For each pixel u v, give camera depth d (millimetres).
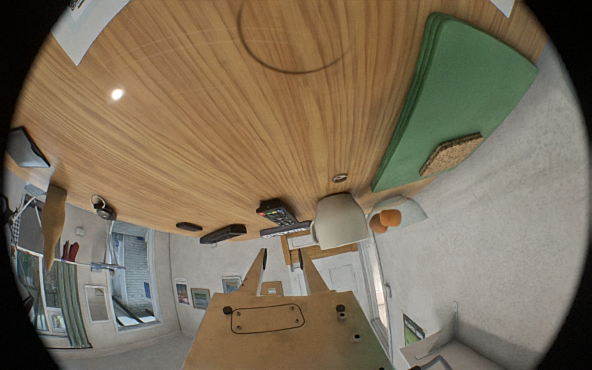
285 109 108
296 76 84
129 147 91
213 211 274
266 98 96
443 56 52
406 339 596
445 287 340
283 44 64
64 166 53
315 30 58
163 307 2113
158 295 2137
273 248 2482
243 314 80
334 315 82
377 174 238
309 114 117
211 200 228
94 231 1234
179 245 2859
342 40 64
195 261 2671
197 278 2551
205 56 58
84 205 128
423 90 81
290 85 90
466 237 263
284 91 94
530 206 80
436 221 399
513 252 112
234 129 116
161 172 137
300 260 180
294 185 234
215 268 2552
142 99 63
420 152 168
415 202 519
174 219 278
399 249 730
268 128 123
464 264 264
